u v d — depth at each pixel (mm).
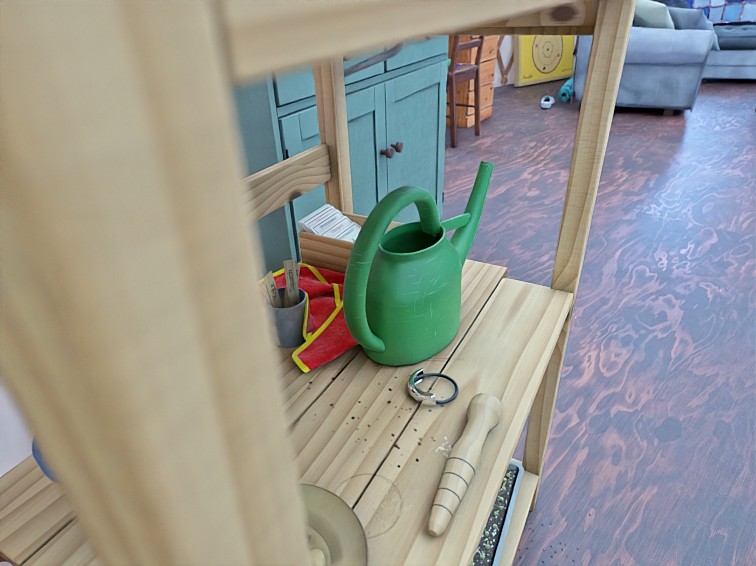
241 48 80
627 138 3272
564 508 1019
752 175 2599
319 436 527
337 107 805
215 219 82
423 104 1687
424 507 452
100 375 71
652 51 3484
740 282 1727
